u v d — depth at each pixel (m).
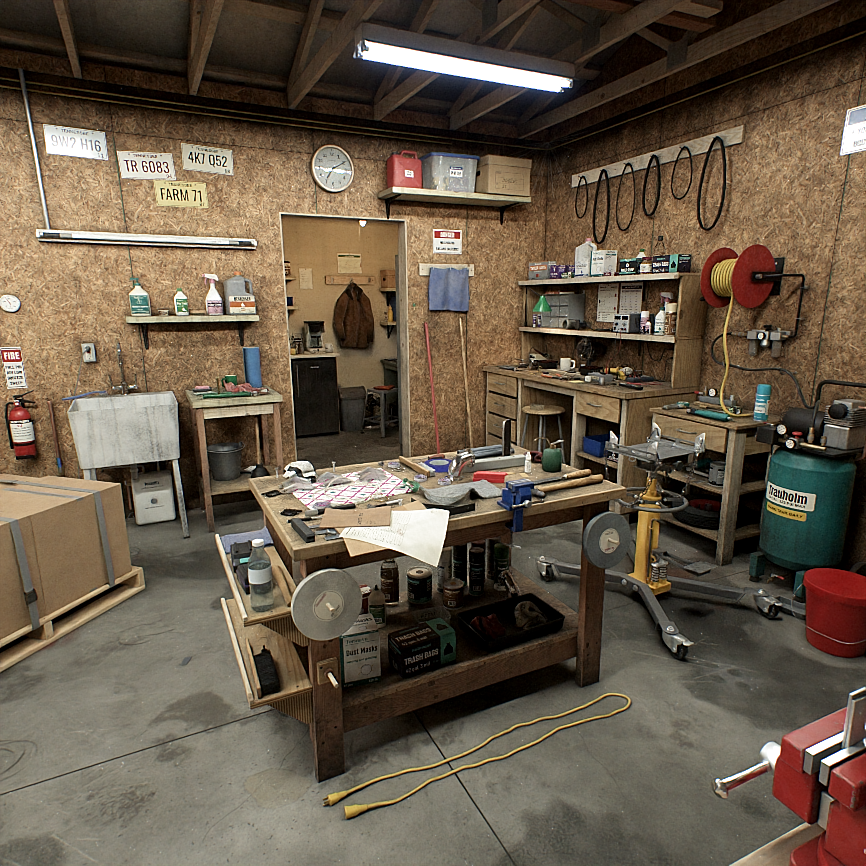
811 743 0.638
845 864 0.628
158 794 1.853
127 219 3.791
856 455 3.079
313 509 1.946
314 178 4.204
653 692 2.295
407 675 2.031
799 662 2.486
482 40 3.012
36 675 2.442
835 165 3.031
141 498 3.966
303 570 1.746
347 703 1.912
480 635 2.186
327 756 1.875
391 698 1.983
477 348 5.077
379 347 7.158
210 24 2.841
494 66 3.155
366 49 2.835
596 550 2.122
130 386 3.927
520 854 1.642
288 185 4.159
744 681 2.363
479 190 4.569
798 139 3.178
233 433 4.336
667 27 3.834
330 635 1.717
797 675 2.402
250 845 1.678
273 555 2.088
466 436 5.209
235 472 4.084
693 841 1.684
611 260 4.275
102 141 3.657
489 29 2.920
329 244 6.656
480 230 4.865
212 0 2.666
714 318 3.728
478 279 4.948
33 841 1.711
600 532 2.122
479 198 4.481
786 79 3.206
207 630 2.741
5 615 2.491
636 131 4.133
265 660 1.865
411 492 2.118
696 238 3.786
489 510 1.933
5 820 1.781
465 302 4.865
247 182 4.044
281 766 1.949
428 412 4.997
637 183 4.169
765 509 3.090
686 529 3.877
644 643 2.613
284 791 1.853
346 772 1.921
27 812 1.805
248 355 4.129
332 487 2.160
